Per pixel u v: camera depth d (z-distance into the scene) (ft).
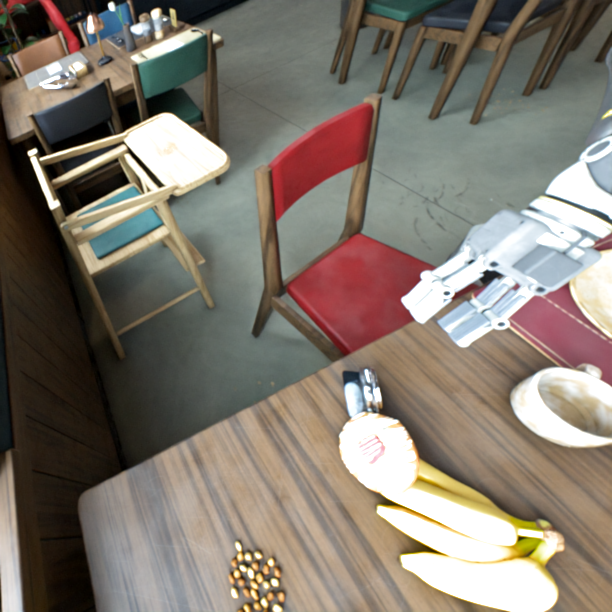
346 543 1.363
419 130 5.944
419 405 1.581
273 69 8.817
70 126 4.622
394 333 1.808
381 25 6.336
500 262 1.242
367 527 1.375
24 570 1.296
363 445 1.431
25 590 1.253
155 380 4.419
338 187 5.634
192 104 5.881
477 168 5.103
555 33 5.109
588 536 1.206
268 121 7.393
